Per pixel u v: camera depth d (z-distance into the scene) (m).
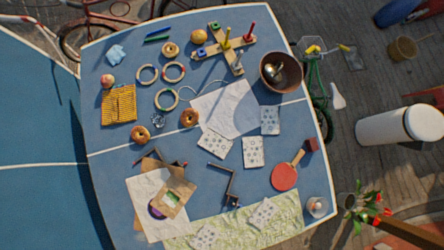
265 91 0.976
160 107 0.913
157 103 0.915
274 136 0.948
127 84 0.928
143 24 0.983
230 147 0.924
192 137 0.917
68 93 1.051
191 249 0.841
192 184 0.880
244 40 0.990
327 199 0.924
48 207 0.656
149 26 0.983
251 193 0.902
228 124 0.938
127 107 0.901
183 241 0.844
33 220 0.585
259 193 0.904
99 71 0.926
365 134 1.630
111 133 0.888
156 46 0.968
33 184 0.618
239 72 0.963
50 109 0.828
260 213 0.879
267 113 0.951
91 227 0.933
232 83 0.968
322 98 1.373
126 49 0.954
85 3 0.940
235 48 0.995
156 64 0.953
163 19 0.995
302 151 0.922
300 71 0.881
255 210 0.883
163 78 0.946
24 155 0.612
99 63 0.932
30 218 0.578
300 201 0.913
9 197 0.541
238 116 0.947
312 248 1.610
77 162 1.026
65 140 0.939
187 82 0.952
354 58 1.955
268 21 1.044
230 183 0.880
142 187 0.864
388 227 1.229
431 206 1.770
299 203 0.910
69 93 1.065
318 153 0.954
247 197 0.898
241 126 0.941
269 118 0.948
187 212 0.867
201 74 0.963
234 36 1.009
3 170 0.544
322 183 0.934
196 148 0.911
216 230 0.854
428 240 1.034
